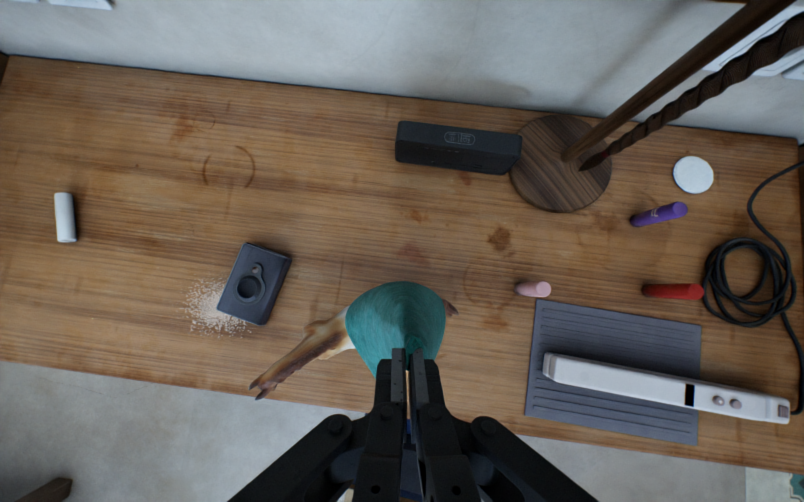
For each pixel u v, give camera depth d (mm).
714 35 228
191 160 484
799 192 460
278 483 93
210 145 486
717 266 431
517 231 460
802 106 408
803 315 437
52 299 460
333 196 472
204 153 485
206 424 1155
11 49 504
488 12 332
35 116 498
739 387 419
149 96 499
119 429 1158
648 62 370
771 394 406
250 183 477
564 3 311
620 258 452
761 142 471
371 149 481
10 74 509
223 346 447
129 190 479
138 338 450
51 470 1144
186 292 458
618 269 450
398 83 466
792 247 450
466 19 343
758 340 434
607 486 1103
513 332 442
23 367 1194
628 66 379
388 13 348
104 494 1130
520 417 427
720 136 473
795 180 462
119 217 474
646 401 424
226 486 1126
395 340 195
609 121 342
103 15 405
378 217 467
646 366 430
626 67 381
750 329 436
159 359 446
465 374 436
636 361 430
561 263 453
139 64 501
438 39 375
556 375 394
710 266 438
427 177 473
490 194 468
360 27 372
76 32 444
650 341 434
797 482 1093
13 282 464
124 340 450
